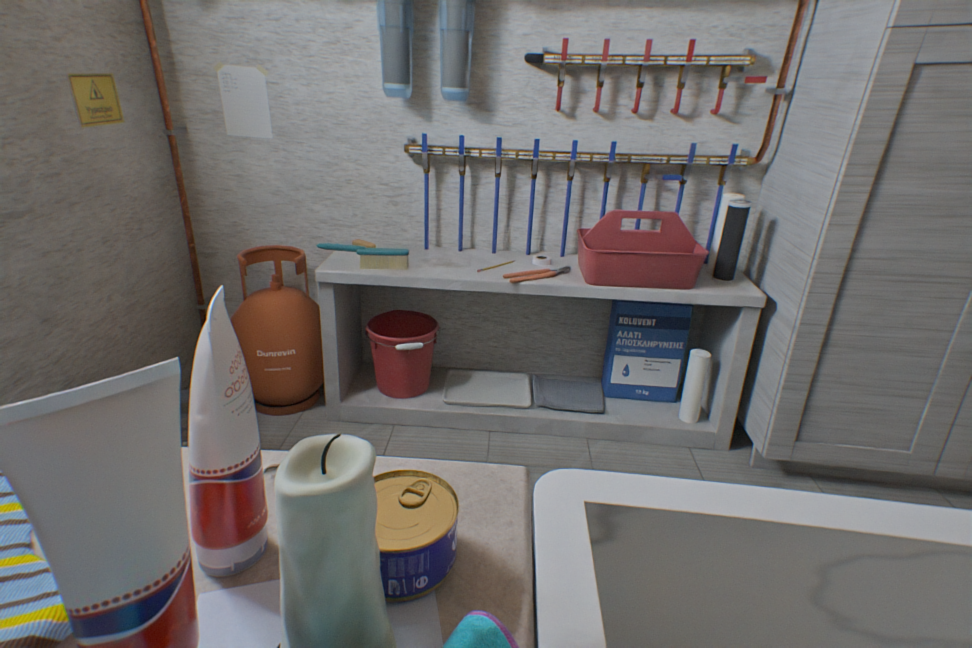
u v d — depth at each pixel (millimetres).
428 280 1861
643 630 466
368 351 2355
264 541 372
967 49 1445
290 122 2043
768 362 1876
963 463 1838
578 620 340
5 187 1494
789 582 440
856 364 1753
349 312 2121
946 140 1523
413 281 1866
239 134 2069
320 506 261
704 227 2085
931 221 1595
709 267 1996
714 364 2066
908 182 1562
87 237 1749
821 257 1635
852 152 1534
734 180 2022
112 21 1831
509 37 1902
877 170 1555
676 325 2062
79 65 1707
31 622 319
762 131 1961
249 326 1985
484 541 389
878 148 1528
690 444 2046
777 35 1862
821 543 426
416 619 336
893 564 427
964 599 433
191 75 2012
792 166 1818
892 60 1458
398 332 2240
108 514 249
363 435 2036
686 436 2035
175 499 269
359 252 1884
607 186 2001
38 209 1585
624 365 2127
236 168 2115
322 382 2168
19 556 370
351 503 267
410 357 2046
